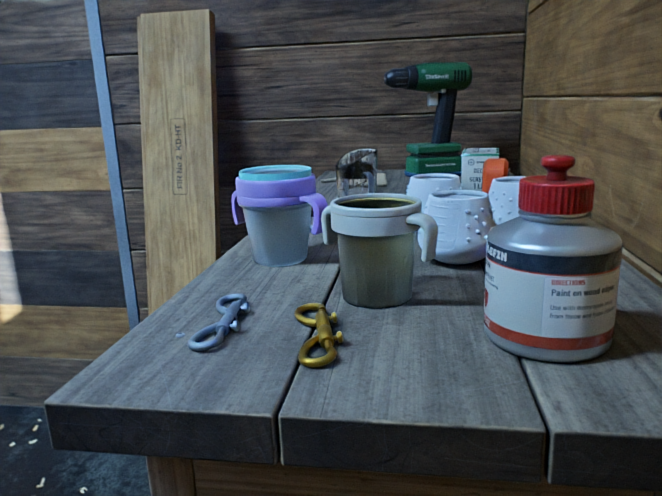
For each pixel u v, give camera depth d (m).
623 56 0.710
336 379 0.360
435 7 1.346
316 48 1.414
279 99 1.463
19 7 1.515
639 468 0.295
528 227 0.371
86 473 1.495
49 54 1.535
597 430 0.296
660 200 0.603
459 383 0.349
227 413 0.328
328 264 0.615
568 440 0.297
